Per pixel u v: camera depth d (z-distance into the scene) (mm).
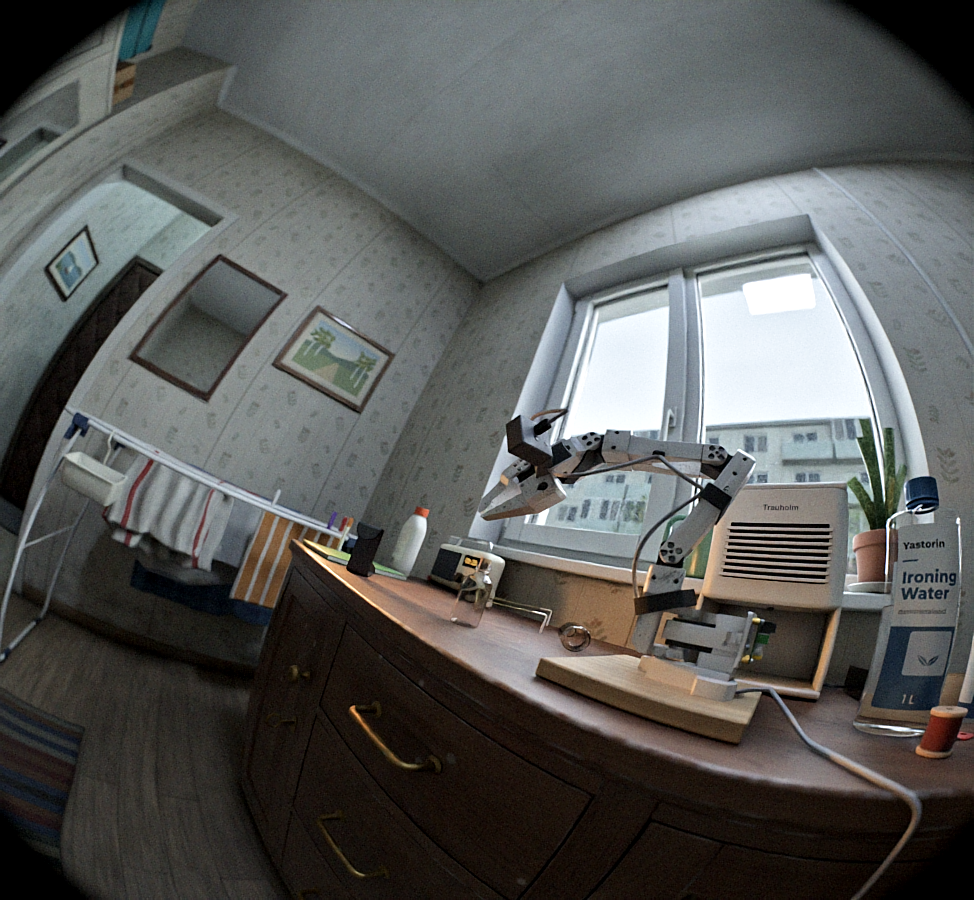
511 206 1511
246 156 973
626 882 77
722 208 907
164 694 661
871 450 401
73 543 675
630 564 769
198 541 745
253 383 1249
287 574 687
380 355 1660
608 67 577
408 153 1240
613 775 137
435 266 1887
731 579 353
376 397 1662
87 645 567
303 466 1414
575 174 1210
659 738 143
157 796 248
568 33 439
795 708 192
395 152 1236
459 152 1208
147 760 340
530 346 1312
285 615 606
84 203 458
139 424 911
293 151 1147
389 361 1687
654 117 765
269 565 914
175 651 915
